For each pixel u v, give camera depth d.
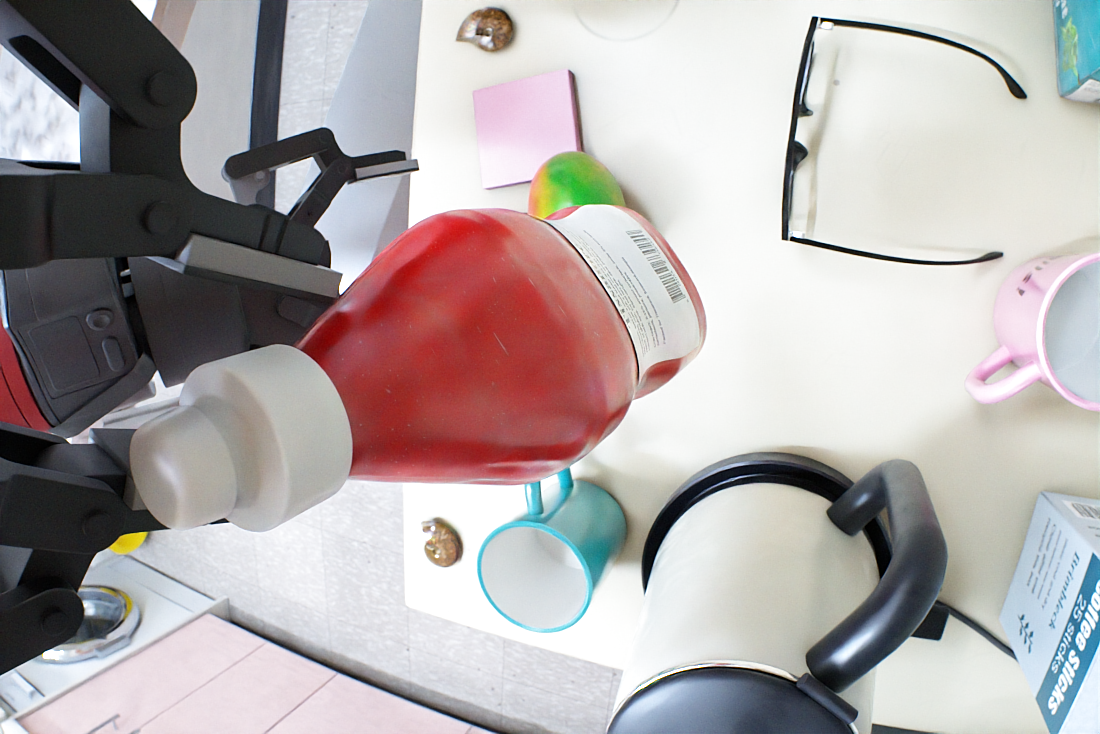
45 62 0.078
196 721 1.499
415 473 0.131
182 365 0.282
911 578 0.227
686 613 0.296
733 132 0.405
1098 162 0.318
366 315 0.124
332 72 1.560
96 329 0.242
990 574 0.387
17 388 0.233
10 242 0.065
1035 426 0.362
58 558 0.092
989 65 0.334
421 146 0.493
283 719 1.569
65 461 0.095
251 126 1.576
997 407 0.370
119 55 0.073
